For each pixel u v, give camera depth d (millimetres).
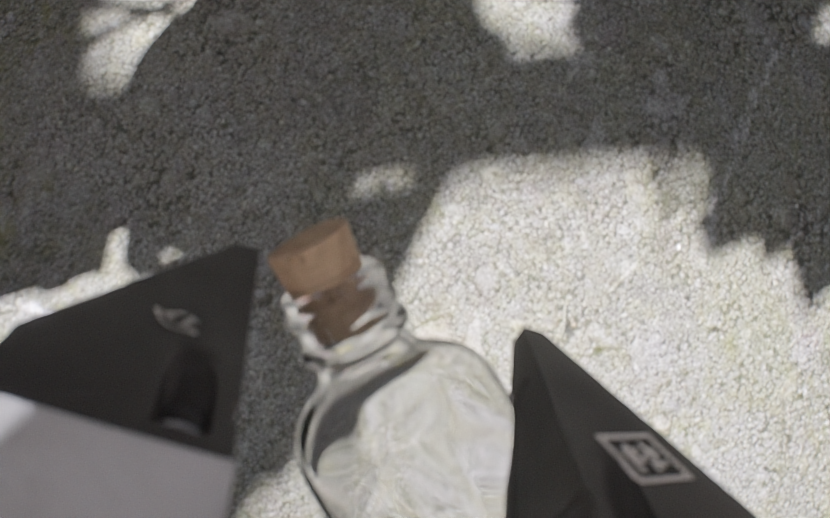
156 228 417
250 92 438
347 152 436
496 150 444
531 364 178
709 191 450
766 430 423
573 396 168
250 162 429
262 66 442
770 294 440
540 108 451
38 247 409
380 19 455
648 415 419
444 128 444
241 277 166
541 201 439
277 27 448
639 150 452
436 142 441
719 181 452
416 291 422
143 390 126
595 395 172
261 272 417
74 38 436
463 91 449
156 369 132
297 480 396
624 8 471
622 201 444
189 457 116
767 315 437
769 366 431
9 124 422
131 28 440
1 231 409
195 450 119
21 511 103
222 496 114
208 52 441
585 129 451
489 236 432
